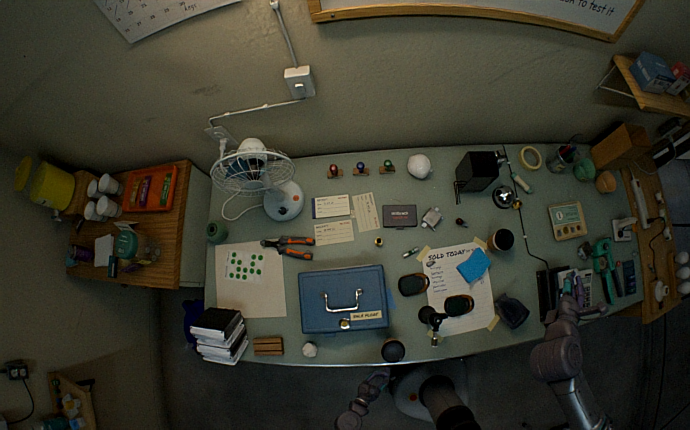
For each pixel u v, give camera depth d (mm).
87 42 353
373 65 558
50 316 744
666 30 244
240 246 882
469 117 750
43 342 658
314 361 740
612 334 1131
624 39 339
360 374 1357
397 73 583
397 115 749
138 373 1233
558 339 255
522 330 679
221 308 761
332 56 529
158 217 849
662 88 315
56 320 774
